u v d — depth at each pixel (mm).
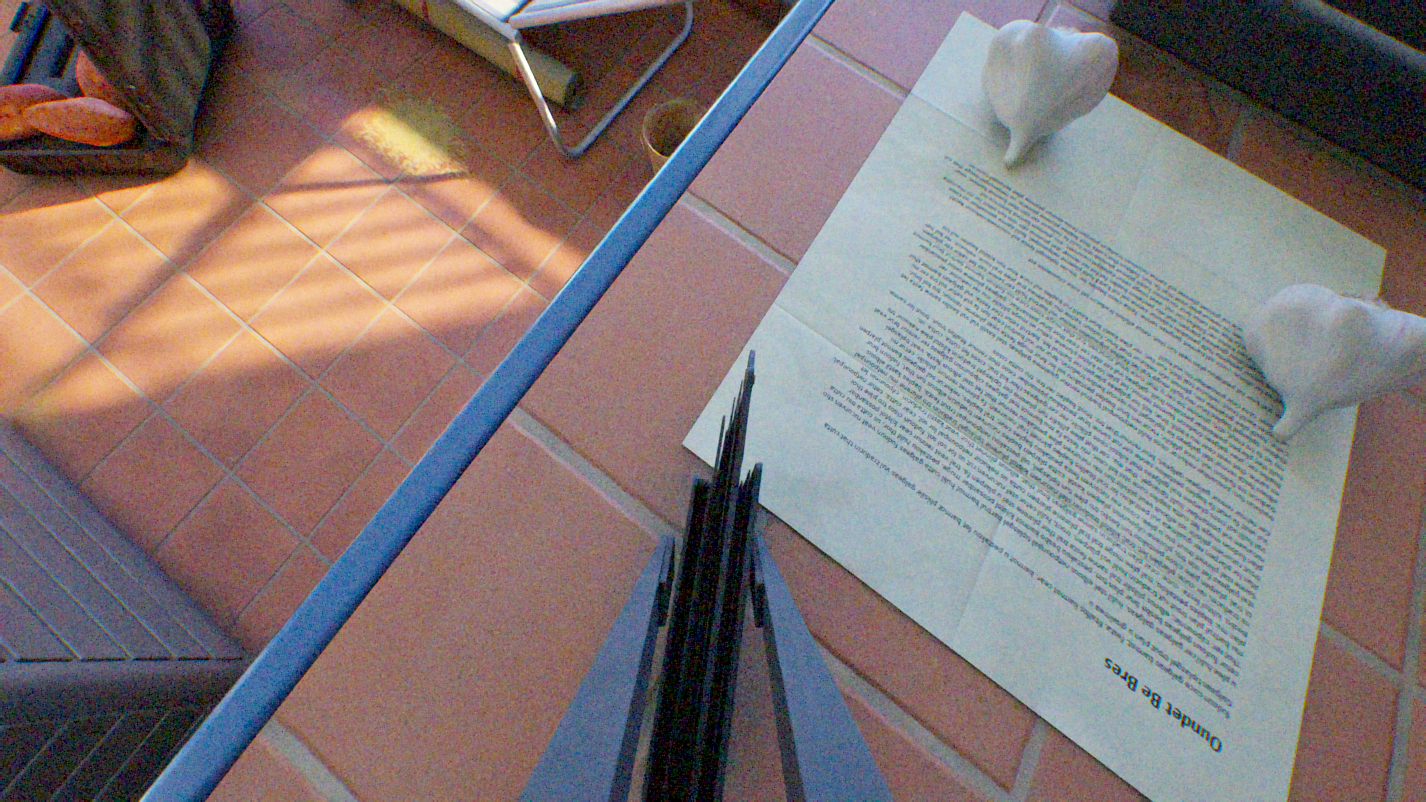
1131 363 295
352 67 1454
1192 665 247
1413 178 350
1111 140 348
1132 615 252
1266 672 248
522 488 251
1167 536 265
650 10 1603
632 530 249
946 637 243
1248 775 233
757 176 319
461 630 230
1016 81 309
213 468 1098
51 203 1262
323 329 1210
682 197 310
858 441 270
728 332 285
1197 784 231
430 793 211
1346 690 249
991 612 248
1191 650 249
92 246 1235
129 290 1207
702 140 325
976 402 281
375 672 223
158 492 1076
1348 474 284
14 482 910
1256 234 331
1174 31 368
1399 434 294
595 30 1562
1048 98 304
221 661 902
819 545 252
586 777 83
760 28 1612
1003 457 272
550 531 246
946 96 350
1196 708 241
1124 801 228
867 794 82
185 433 1118
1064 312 303
